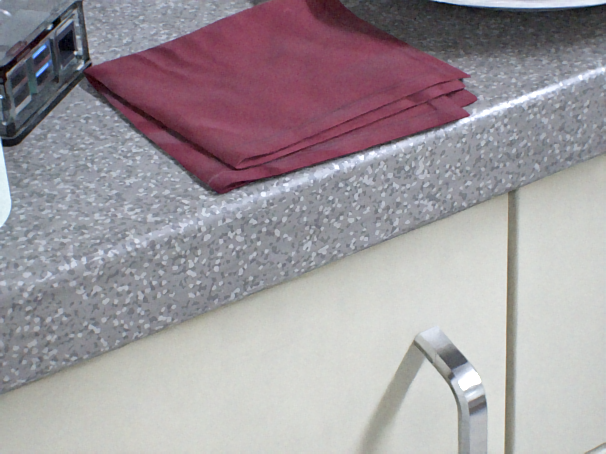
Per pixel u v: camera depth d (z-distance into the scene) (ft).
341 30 1.965
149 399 1.782
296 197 1.690
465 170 1.815
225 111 1.794
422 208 1.802
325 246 1.743
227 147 1.707
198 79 1.868
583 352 2.186
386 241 1.886
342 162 1.717
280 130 1.748
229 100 1.817
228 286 1.689
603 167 2.048
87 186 1.693
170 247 1.624
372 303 1.916
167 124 1.778
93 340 1.618
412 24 2.005
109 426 1.765
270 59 1.905
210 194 1.665
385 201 1.765
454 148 1.791
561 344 2.151
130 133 1.791
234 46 1.932
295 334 1.866
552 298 2.101
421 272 1.941
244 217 1.662
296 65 1.887
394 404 2.014
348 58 1.896
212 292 1.680
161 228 1.618
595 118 1.901
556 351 2.152
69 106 1.857
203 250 1.650
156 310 1.648
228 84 1.853
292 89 1.833
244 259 1.686
